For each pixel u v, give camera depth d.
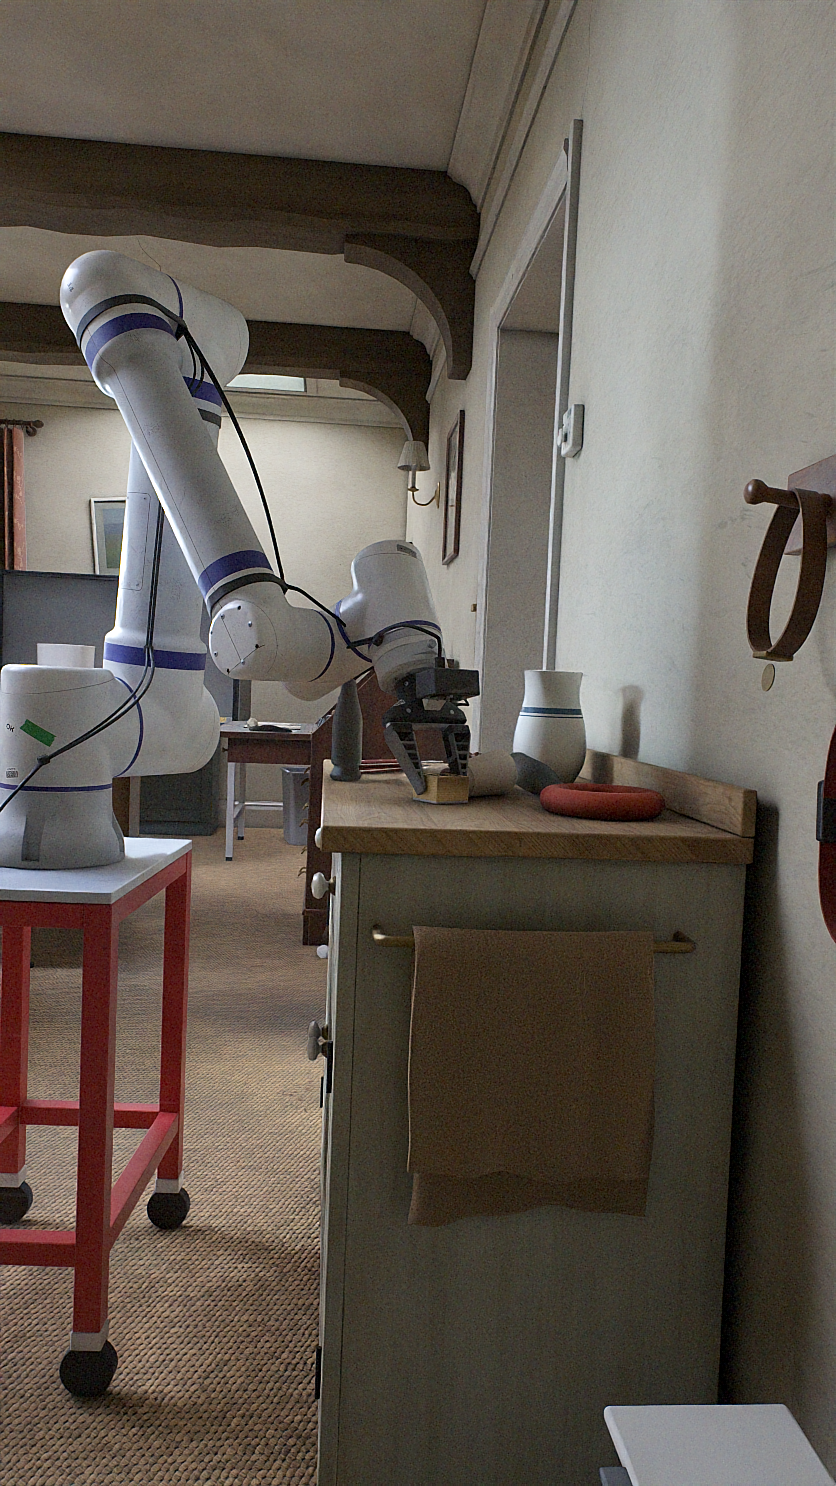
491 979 1.047
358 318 5.160
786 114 1.158
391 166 3.652
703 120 1.424
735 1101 1.196
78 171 3.575
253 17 2.879
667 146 1.577
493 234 3.346
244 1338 1.543
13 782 1.513
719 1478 0.795
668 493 1.507
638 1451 0.818
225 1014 3.009
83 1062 1.372
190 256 4.498
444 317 3.768
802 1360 1.020
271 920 4.206
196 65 3.112
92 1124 1.377
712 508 1.331
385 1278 1.130
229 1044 2.764
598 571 1.883
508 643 3.210
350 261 3.857
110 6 2.864
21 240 4.418
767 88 1.214
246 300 4.983
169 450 1.408
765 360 1.185
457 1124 1.052
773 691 1.130
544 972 1.052
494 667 3.211
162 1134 1.725
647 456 1.615
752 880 1.168
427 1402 1.143
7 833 1.504
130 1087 2.454
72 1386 1.405
